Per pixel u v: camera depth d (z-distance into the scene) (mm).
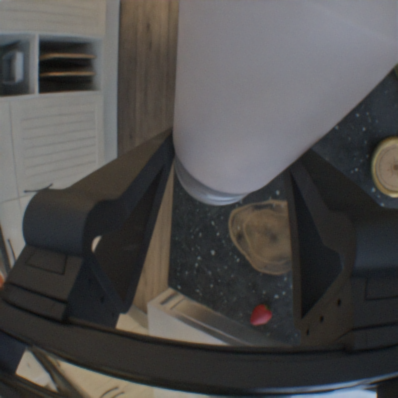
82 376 1371
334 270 80
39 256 66
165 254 1760
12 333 55
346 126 212
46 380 1432
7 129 1232
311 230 89
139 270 102
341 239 55
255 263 306
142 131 1684
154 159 103
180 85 74
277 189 273
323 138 230
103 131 1678
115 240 104
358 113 201
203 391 56
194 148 86
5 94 1632
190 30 54
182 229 376
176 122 92
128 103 1720
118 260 99
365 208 60
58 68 1905
